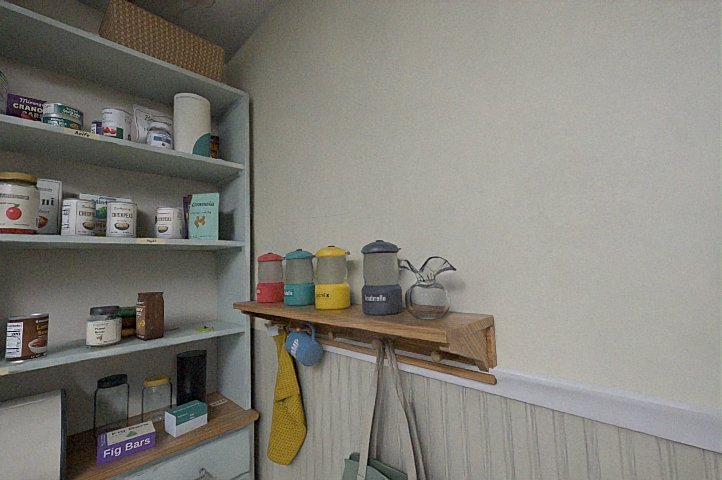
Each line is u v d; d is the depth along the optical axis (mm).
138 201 1200
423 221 689
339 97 908
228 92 1222
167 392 1212
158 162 1113
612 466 449
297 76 1070
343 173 884
